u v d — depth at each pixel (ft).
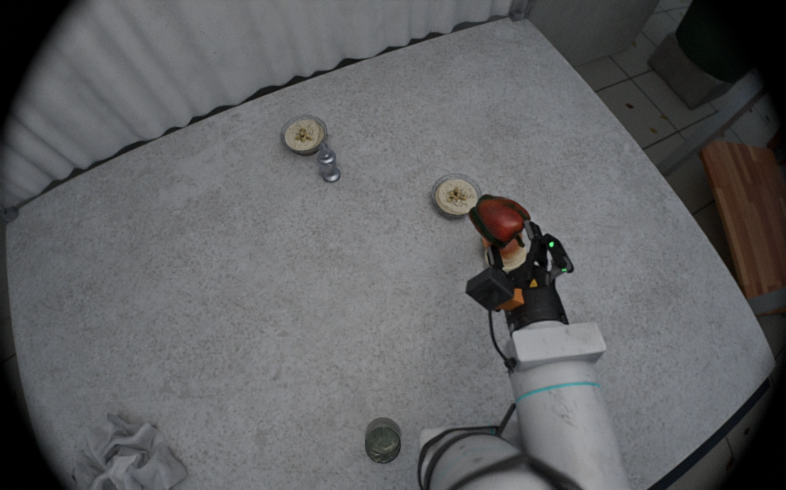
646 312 2.546
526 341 1.238
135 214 2.776
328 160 2.621
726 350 2.441
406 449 2.237
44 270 2.602
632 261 2.683
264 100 3.168
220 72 2.776
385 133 3.052
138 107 2.691
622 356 2.438
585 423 1.081
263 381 2.367
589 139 3.065
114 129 2.796
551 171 2.944
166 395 2.318
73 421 2.222
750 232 4.627
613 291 2.601
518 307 1.455
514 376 1.326
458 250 2.699
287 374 2.386
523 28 3.539
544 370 1.225
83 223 2.747
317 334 2.478
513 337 1.258
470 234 2.744
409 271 2.639
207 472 2.160
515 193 2.869
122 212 2.782
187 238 2.709
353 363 2.416
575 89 3.262
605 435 1.062
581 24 5.529
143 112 2.757
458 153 2.991
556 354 1.190
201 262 2.645
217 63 2.692
